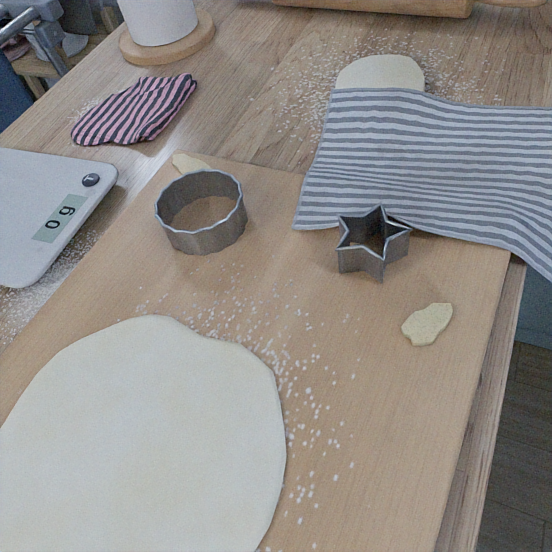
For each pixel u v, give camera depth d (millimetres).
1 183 514
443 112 486
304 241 401
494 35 565
